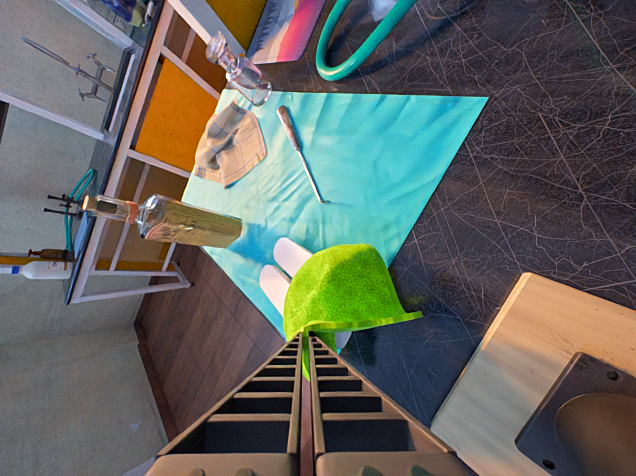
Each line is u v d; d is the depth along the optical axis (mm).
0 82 1184
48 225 1566
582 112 154
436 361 183
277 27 388
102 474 1354
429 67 222
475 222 181
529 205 163
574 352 133
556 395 132
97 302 2031
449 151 199
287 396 72
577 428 114
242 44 439
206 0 370
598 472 95
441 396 177
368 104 257
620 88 146
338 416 61
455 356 176
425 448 53
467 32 206
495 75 188
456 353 176
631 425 98
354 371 90
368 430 59
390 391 199
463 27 209
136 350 2199
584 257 144
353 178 254
